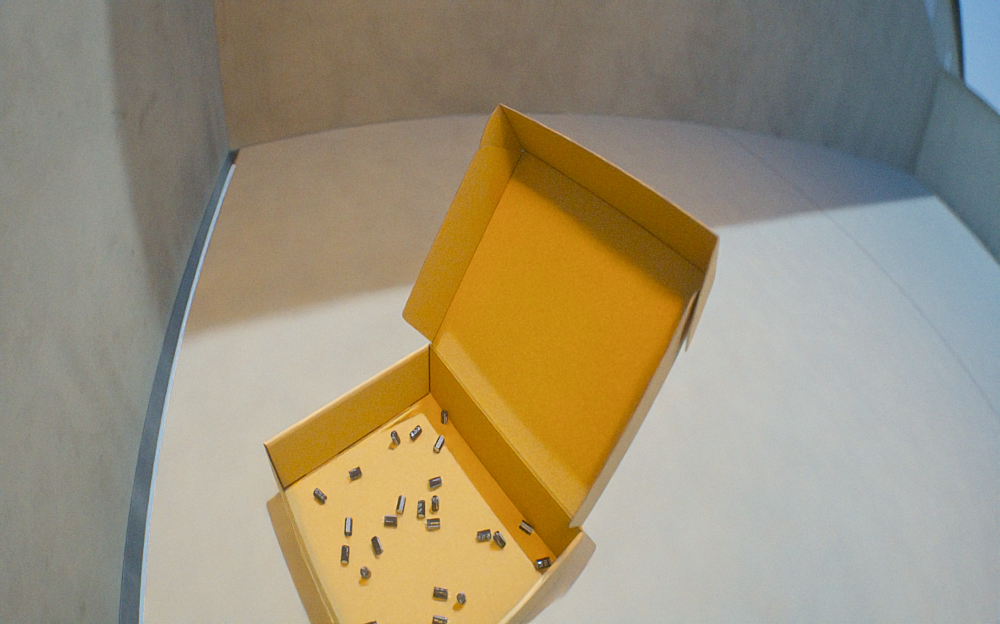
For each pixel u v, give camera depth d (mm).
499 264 619
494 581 515
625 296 498
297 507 548
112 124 506
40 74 269
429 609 480
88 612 278
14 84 214
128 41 537
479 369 609
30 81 249
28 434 245
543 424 535
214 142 1212
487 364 602
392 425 675
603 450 481
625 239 510
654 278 479
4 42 178
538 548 553
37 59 256
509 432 562
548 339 552
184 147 912
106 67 462
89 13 374
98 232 467
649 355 468
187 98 926
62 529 275
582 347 521
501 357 590
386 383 639
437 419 695
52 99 308
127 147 573
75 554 289
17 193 246
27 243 272
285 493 559
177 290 827
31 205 279
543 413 537
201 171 1065
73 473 328
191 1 894
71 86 355
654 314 472
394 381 651
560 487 505
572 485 496
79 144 397
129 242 585
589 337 518
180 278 854
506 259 614
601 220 534
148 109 666
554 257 567
